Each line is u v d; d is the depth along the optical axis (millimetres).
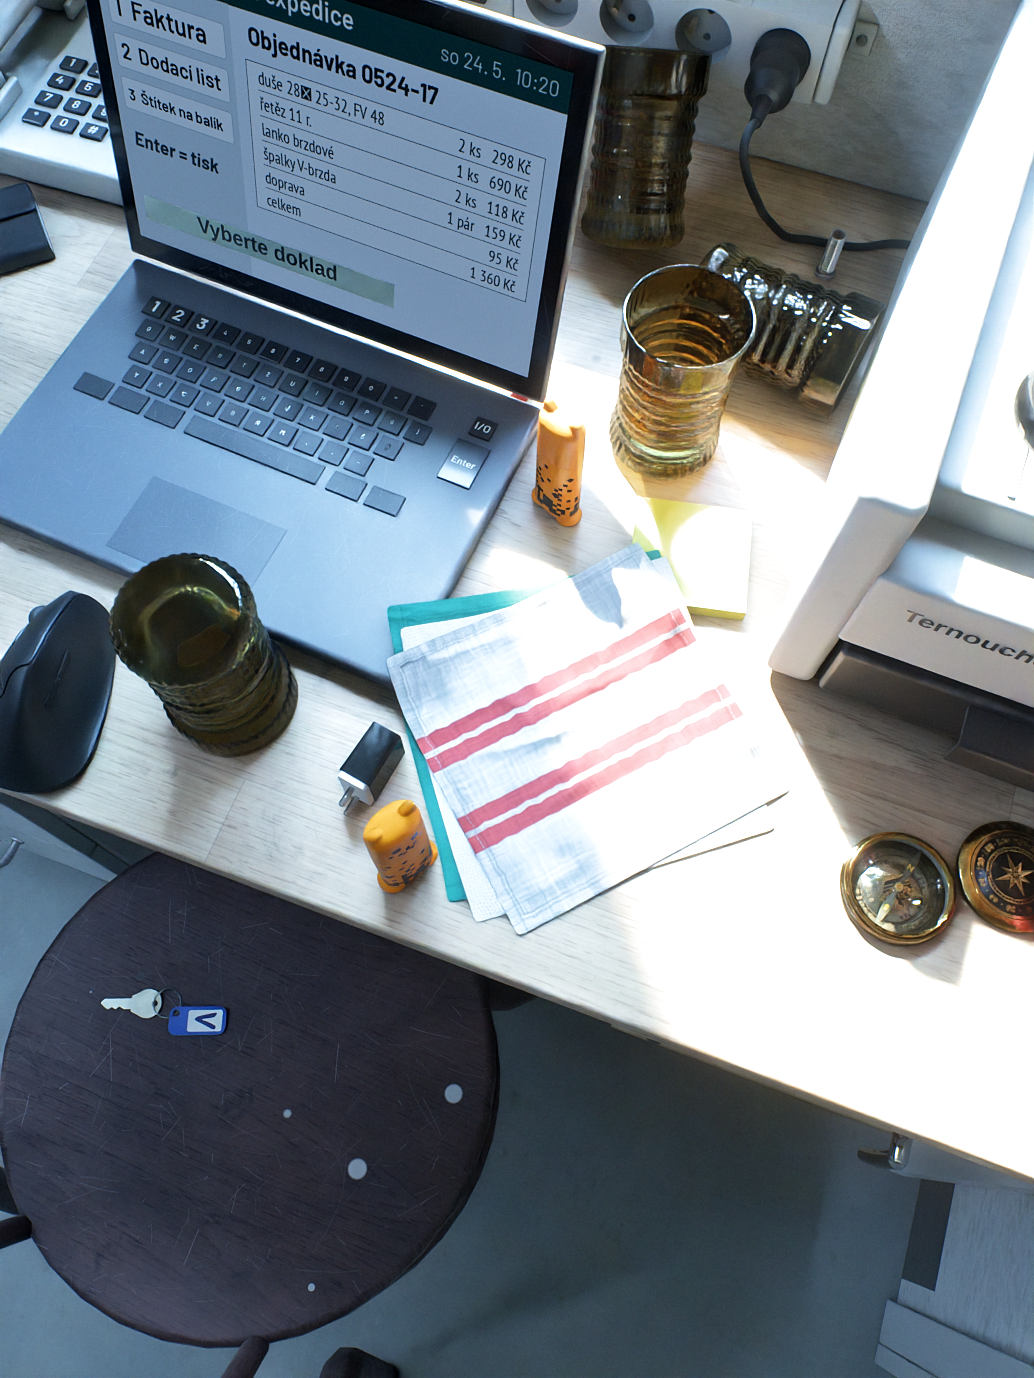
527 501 700
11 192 779
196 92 635
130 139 679
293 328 733
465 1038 846
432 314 683
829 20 679
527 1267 1190
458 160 600
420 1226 794
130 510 675
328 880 603
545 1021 1292
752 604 672
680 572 668
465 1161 812
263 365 718
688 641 655
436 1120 823
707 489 705
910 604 525
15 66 809
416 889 601
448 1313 1173
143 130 670
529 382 693
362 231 659
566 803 617
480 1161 979
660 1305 1177
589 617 663
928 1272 1125
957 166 602
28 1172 806
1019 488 503
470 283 655
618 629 658
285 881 602
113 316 736
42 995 856
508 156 586
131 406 705
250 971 865
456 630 654
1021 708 572
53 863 1363
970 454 510
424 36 557
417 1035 847
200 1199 800
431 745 630
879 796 624
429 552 666
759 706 645
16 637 601
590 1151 1237
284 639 645
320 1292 777
